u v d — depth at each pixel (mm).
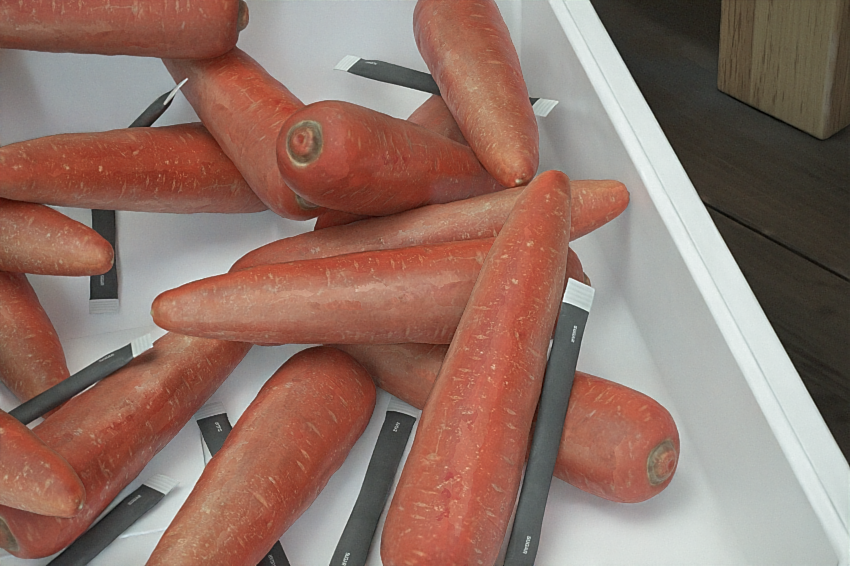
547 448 616
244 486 602
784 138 887
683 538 628
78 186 701
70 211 800
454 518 587
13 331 695
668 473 618
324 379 646
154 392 656
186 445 679
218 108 722
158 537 644
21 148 690
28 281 726
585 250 753
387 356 674
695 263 632
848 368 754
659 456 616
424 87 802
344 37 830
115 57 813
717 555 618
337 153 644
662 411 622
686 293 637
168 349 674
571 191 684
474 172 716
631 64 948
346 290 634
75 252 688
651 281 677
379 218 687
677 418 662
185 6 714
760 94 898
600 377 641
